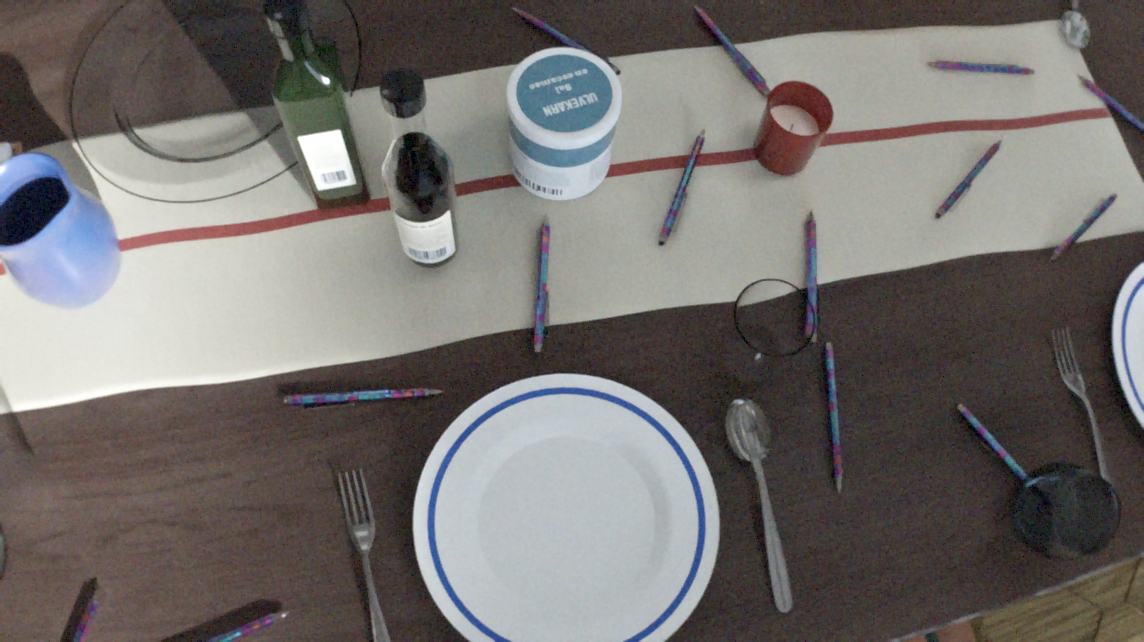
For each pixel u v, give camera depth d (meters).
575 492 0.776
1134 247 0.911
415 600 0.737
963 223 0.907
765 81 0.959
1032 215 0.917
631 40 0.978
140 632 0.709
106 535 0.740
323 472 0.776
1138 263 0.903
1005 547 0.775
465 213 0.882
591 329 0.841
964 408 0.817
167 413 0.788
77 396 0.787
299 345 0.820
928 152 0.941
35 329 0.811
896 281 0.877
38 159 0.733
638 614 0.727
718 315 0.853
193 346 0.814
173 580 0.729
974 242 0.899
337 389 0.806
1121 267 0.899
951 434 0.816
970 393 0.834
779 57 0.979
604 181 0.904
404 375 0.815
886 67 0.984
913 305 0.868
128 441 0.775
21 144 0.894
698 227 0.889
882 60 0.987
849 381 0.833
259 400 0.798
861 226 0.899
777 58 0.978
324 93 0.708
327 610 0.729
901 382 0.835
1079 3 1.055
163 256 0.849
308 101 0.712
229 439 0.782
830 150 0.934
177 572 0.732
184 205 0.872
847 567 0.764
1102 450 0.806
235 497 0.762
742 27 0.994
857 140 0.941
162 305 0.829
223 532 0.749
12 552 0.725
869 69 0.981
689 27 0.990
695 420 0.812
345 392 0.797
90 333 0.813
